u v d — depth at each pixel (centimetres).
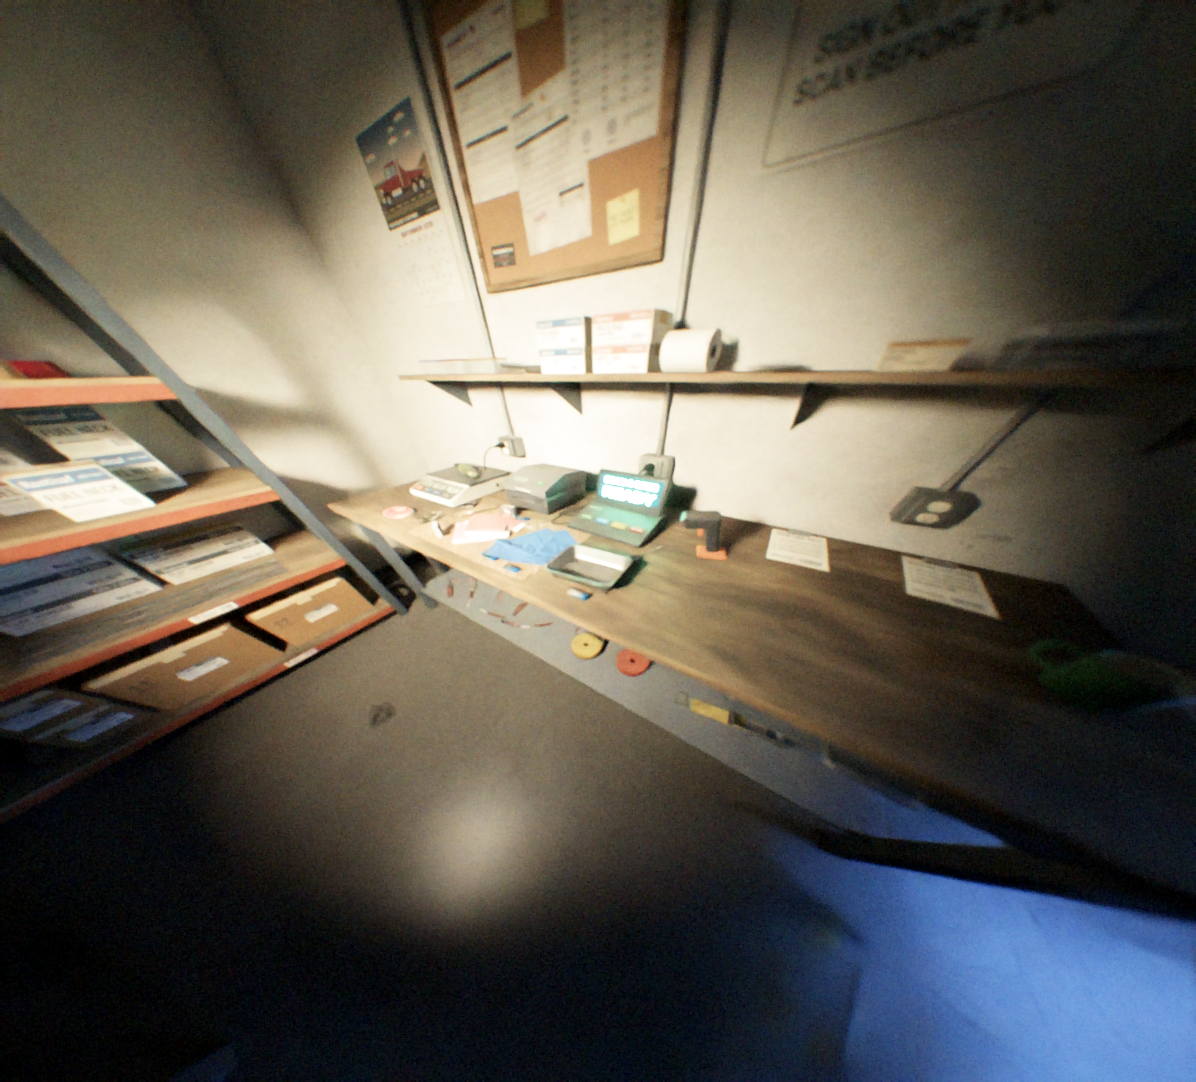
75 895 78.7
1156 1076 56.7
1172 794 34.3
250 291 108.9
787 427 74.6
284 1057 59.6
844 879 79.0
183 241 94.9
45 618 92.9
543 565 75.6
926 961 68.0
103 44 75.7
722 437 84.3
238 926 73.8
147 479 96.2
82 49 74.3
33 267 78.2
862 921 73.0
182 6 81.0
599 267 70.8
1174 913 33.8
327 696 126.0
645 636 55.6
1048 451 55.6
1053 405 52.0
